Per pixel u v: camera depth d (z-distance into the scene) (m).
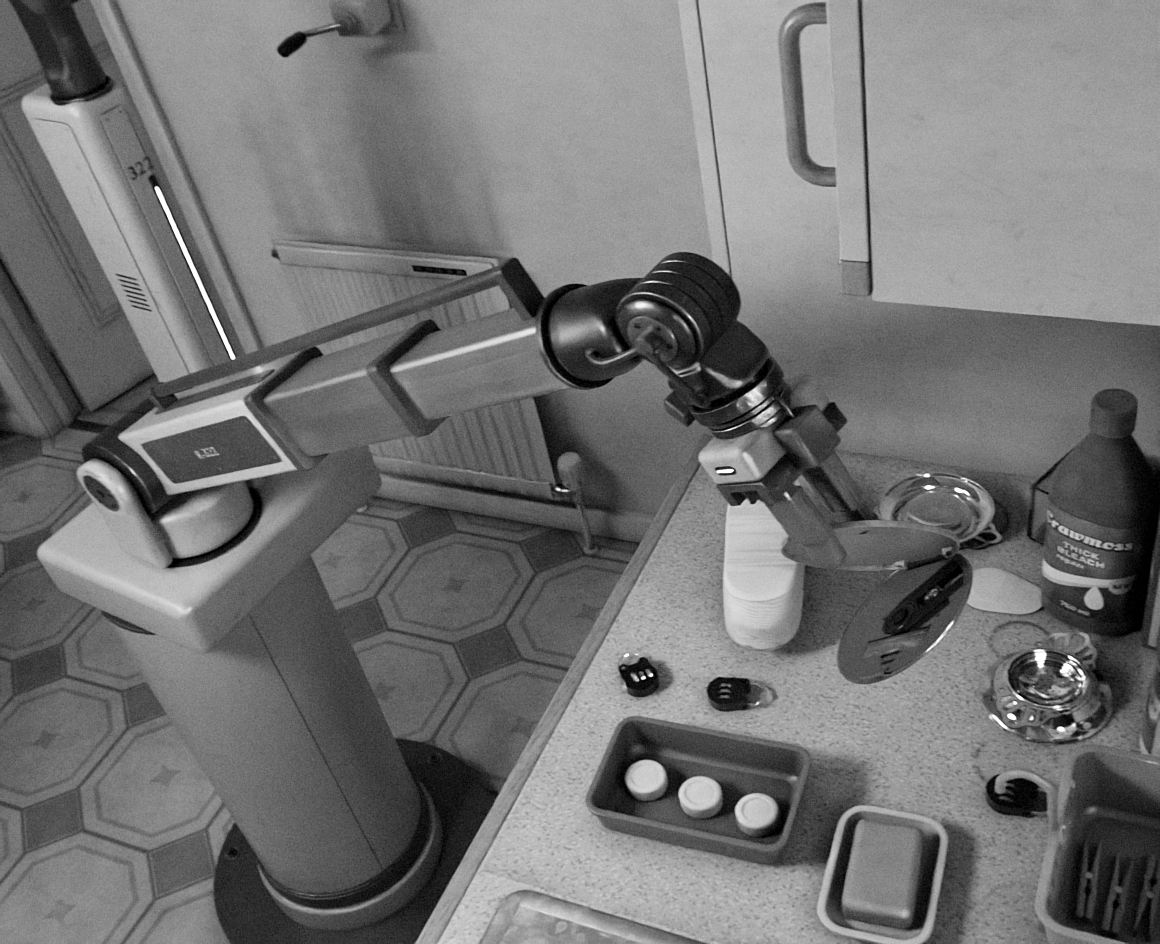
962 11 0.689
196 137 2.445
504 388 1.037
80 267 3.277
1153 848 1.054
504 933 1.097
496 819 1.188
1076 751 1.054
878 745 1.179
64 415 3.412
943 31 0.700
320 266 2.457
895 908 1.025
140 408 1.543
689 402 0.925
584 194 2.174
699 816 1.143
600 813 1.128
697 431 2.450
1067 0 0.664
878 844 1.069
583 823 1.169
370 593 2.751
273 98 2.303
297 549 1.666
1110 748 1.051
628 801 1.174
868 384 1.409
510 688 2.485
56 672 2.732
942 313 1.309
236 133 2.397
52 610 2.884
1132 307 0.767
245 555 1.597
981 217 0.766
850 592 1.324
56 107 1.451
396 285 2.420
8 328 3.222
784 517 0.954
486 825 1.185
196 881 2.273
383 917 2.098
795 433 0.900
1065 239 0.755
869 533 0.988
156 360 1.709
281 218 2.504
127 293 1.632
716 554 1.398
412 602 2.709
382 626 2.671
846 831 1.105
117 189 1.501
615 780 1.186
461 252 2.377
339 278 2.463
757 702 1.228
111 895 2.281
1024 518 1.361
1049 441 1.365
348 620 2.701
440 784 2.285
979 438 1.399
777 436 0.913
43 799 2.474
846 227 0.809
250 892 2.182
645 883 1.113
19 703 2.681
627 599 1.370
